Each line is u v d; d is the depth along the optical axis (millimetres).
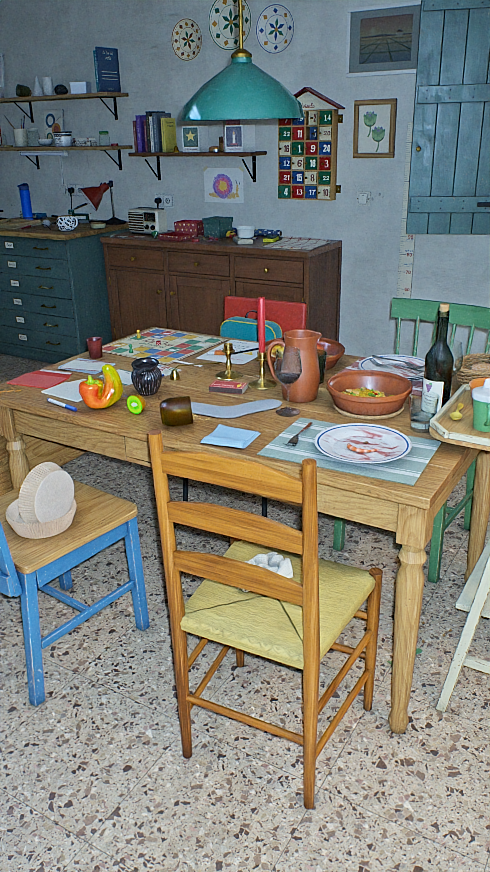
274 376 2112
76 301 4655
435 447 1781
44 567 1928
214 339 2733
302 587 1450
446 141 3565
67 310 4703
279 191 4260
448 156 3590
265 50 4097
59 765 1835
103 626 2345
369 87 3893
